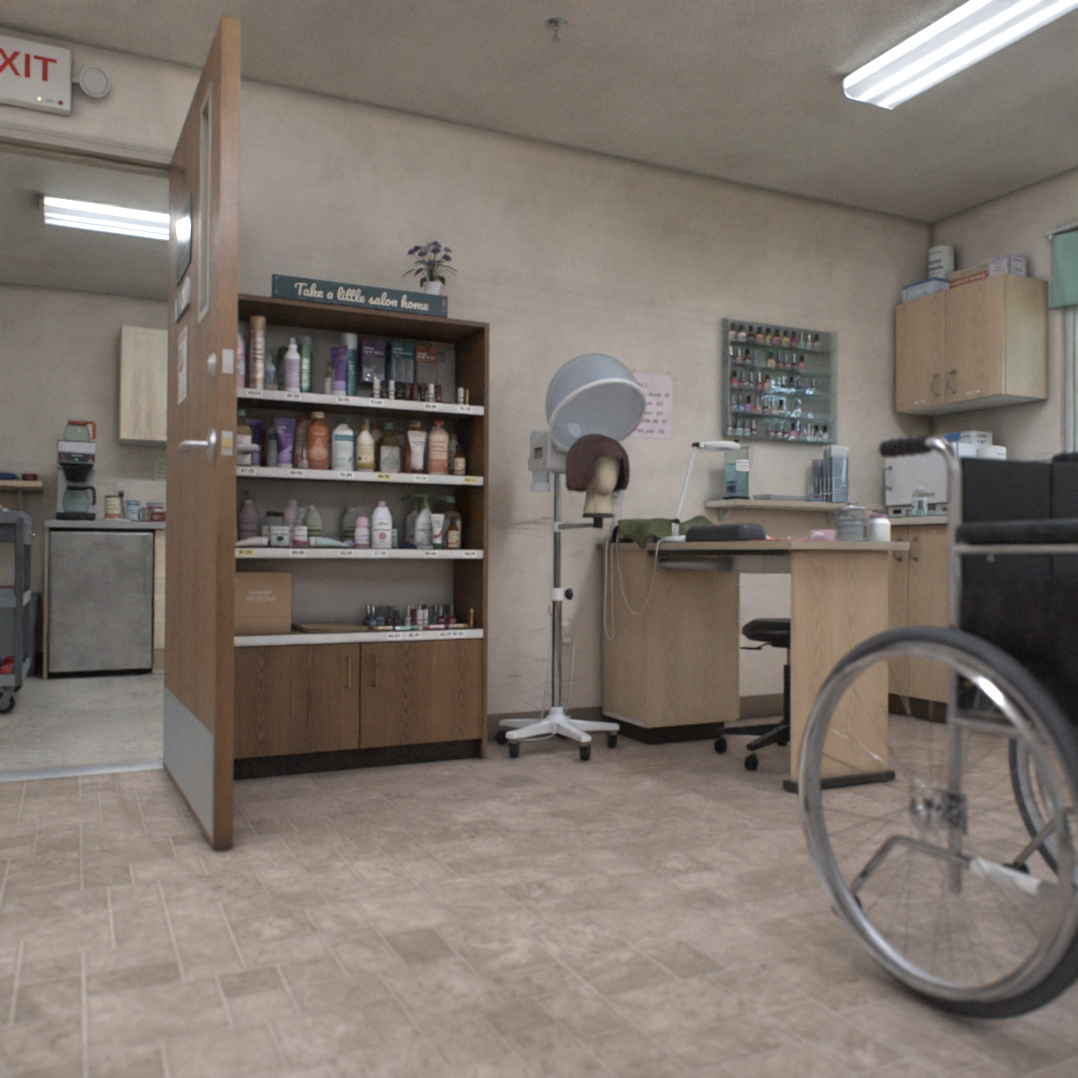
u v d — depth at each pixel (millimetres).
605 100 3551
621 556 3855
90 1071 1347
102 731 3921
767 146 3941
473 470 3532
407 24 3049
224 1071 1348
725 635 3835
